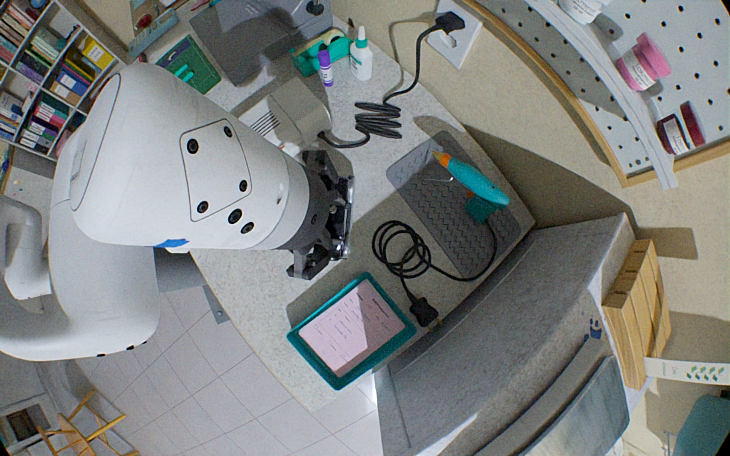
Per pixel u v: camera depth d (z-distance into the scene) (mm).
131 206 54
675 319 145
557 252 291
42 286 165
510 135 342
